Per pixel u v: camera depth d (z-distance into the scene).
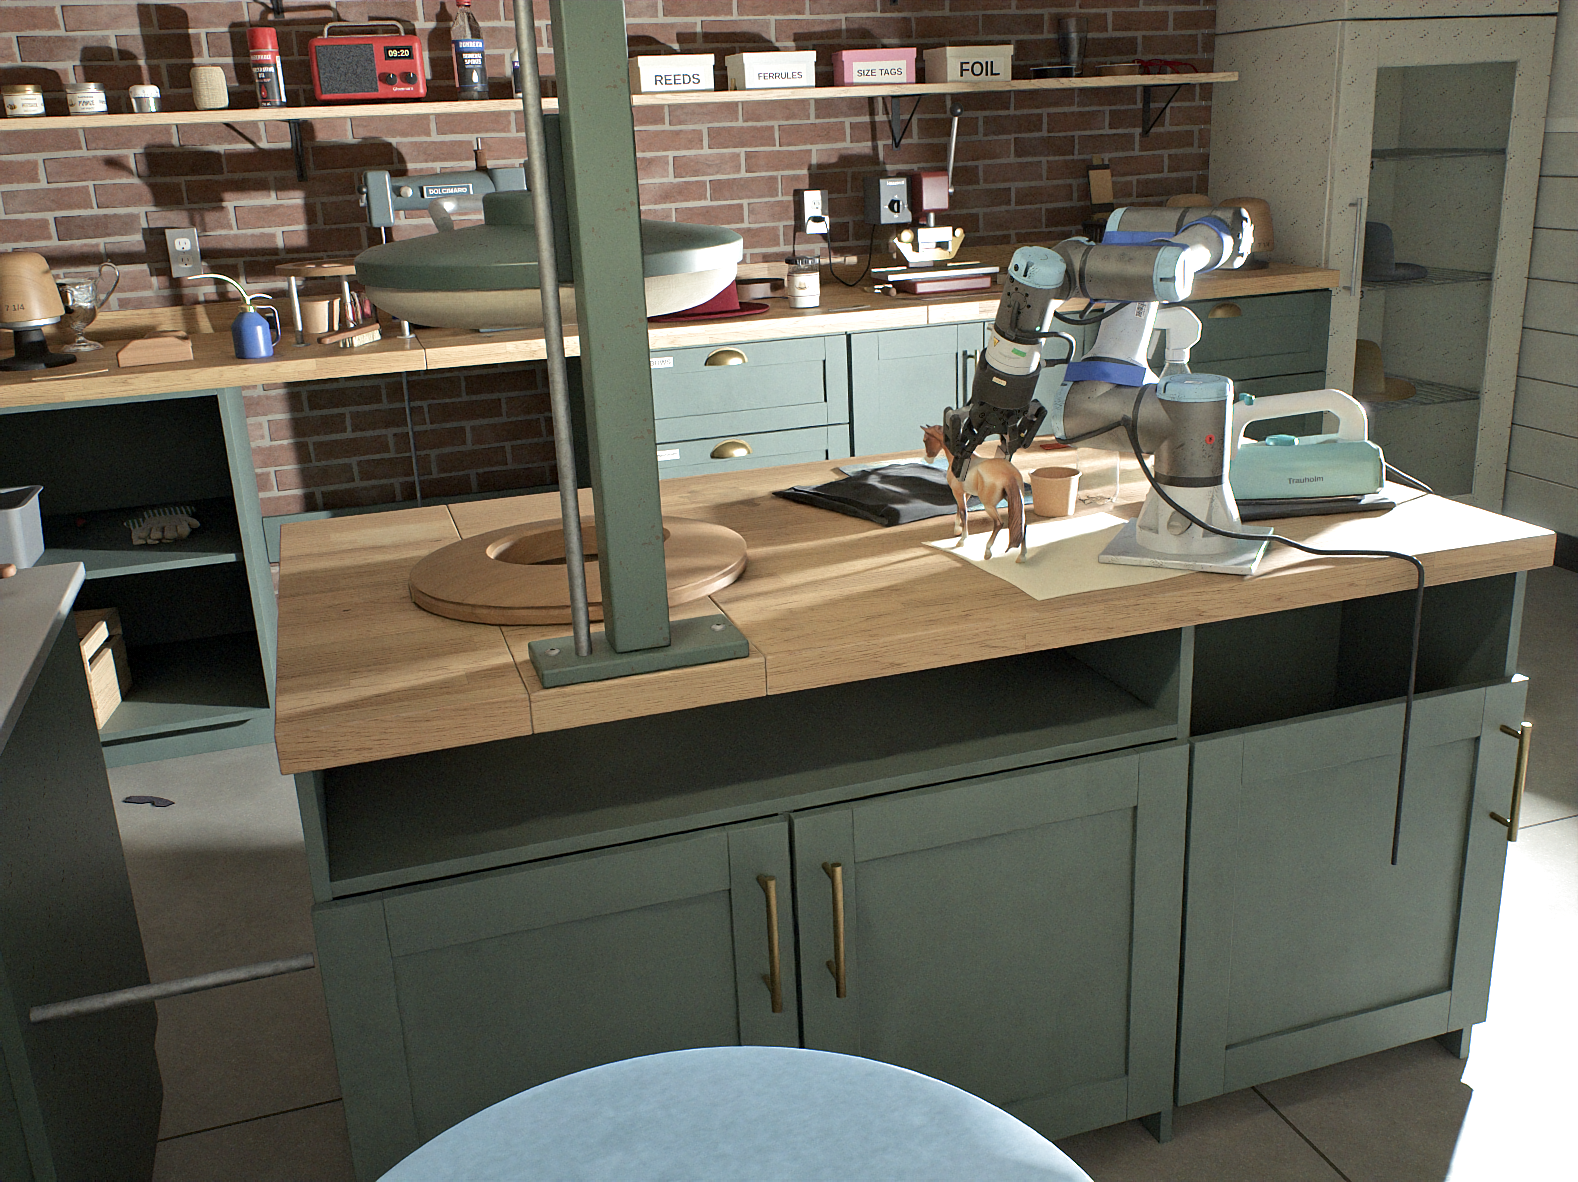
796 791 1.626
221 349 3.300
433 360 3.172
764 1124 0.859
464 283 1.517
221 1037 2.278
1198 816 1.786
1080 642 1.644
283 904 2.670
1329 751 1.824
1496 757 1.919
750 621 1.634
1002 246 4.224
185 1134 2.057
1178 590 1.673
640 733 1.802
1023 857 1.728
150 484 3.670
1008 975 1.771
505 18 3.641
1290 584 1.716
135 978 2.056
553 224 1.411
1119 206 4.327
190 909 2.667
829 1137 0.846
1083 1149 1.946
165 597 3.759
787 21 3.864
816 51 3.910
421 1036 1.542
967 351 3.595
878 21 3.940
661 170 3.869
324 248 3.658
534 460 3.980
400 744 1.423
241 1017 2.328
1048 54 4.121
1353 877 1.909
